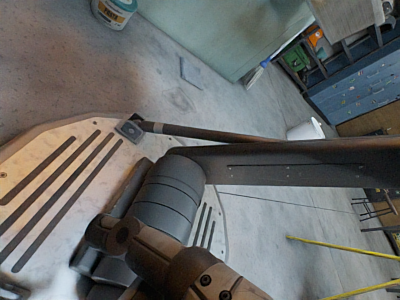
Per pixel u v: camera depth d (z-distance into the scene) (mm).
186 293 58
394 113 4836
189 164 369
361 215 3165
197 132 389
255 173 365
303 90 3833
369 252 944
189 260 66
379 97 3794
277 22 1199
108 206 340
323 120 4556
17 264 246
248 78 1699
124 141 421
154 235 79
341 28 854
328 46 3298
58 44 674
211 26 1181
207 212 509
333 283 1456
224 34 1234
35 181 291
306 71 3578
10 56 557
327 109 4093
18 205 268
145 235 80
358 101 3941
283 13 1154
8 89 523
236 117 1418
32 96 556
